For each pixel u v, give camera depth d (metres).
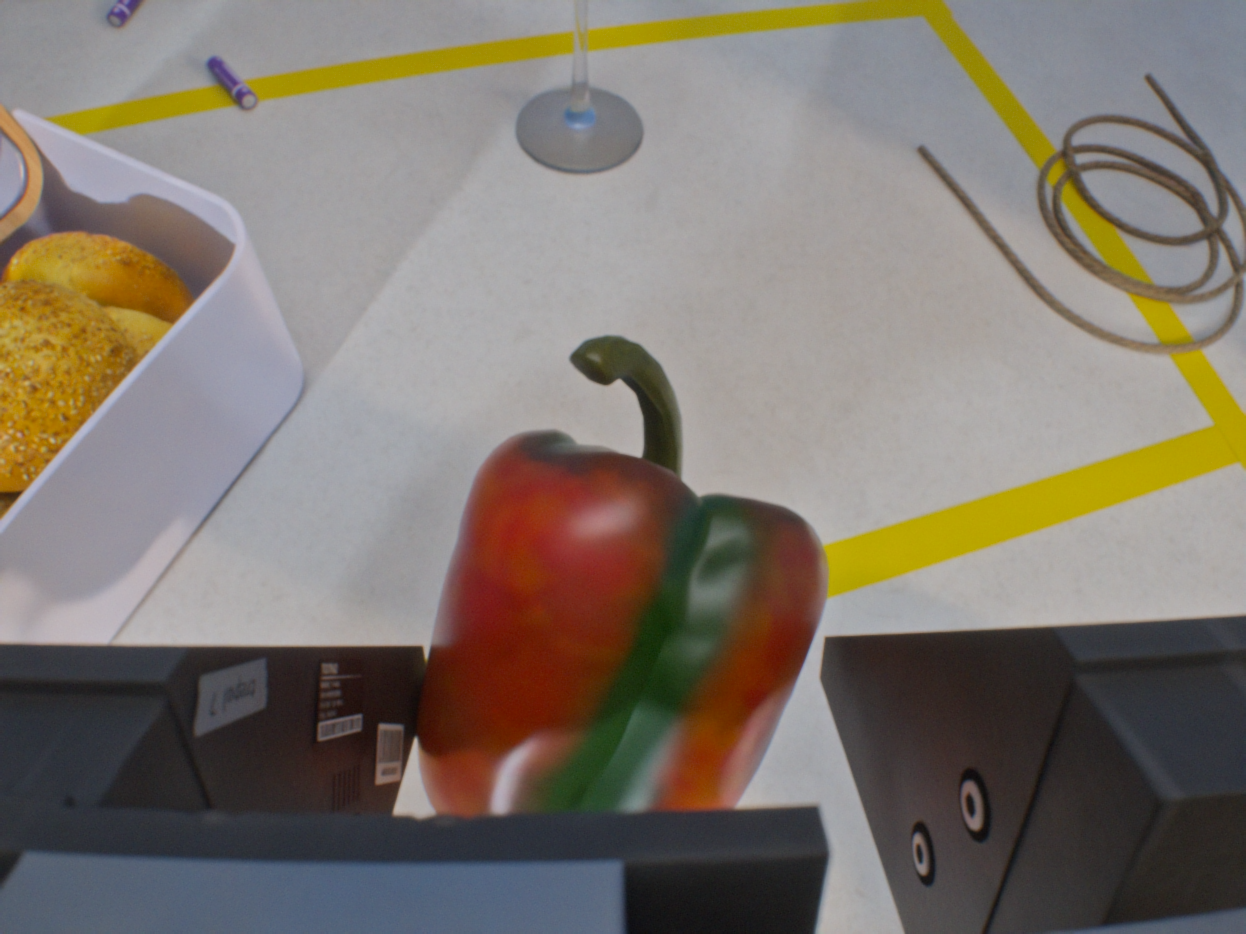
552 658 0.130
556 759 0.132
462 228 0.396
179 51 0.446
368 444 0.338
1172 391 0.383
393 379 0.353
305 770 0.097
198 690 0.072
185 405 0.270
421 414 0.346
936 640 0.101
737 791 0.144
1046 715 0.074
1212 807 0.058
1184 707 0.065
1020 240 0.421
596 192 0.413
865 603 0.321
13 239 0.357
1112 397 0.378
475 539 0.140
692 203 0.415
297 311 0.366
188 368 0.263
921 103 0.468
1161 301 0.410
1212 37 0.537
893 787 0.118
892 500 0.343
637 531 0.133
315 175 0.406
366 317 0.367
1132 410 0.375
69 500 0.236
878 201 0.426
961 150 0.451
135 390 0.243
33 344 0.231
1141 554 0.340
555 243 0.395
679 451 0.161
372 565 0.314
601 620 0.131
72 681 0.067
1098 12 0.535
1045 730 0.074
